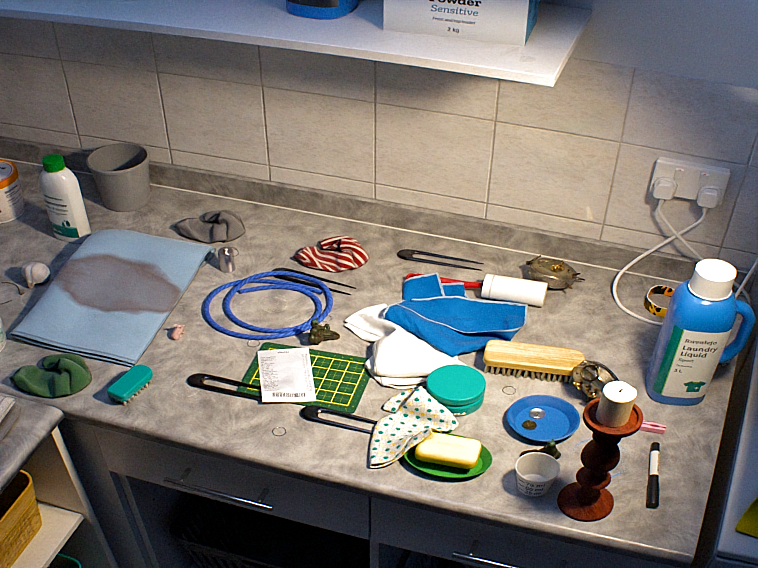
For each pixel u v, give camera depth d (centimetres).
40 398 158.3
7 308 175.3
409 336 163.7
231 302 176.5
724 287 139.2
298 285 178.8
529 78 132.3
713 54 147.4
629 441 151.2
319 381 161.0
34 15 150.2
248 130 188.1
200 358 165.6
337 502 155.3
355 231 192.4
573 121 164.4
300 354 165.7
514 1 132.9
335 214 195.3
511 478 145.9
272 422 154.6
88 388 160.1
